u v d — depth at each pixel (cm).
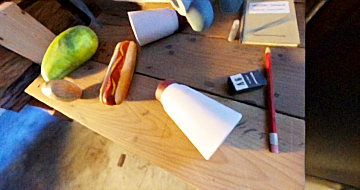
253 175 12.6
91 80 23.6
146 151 15.6
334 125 22.8
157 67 21.9
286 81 16.4
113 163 94.0
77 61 23.0
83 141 107.4
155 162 14.9
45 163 104.6
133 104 19.3
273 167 12.6
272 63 18.0
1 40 23.2
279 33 19.3
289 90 15.8
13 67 28.1
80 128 114.1
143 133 16.8
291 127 13.9
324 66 29.2
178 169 14.1
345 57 24.8
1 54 26.6
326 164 22.1
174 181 81.3
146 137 16.5
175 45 23.6
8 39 23.9
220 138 9.3
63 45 21.3
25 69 29.5
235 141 14.3
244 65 18.7
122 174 89.3
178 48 23.1
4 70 27.2
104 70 24.2
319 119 26.2
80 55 22.6
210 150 9.8
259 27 20.7
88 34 23.0
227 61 19.6
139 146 16.1
